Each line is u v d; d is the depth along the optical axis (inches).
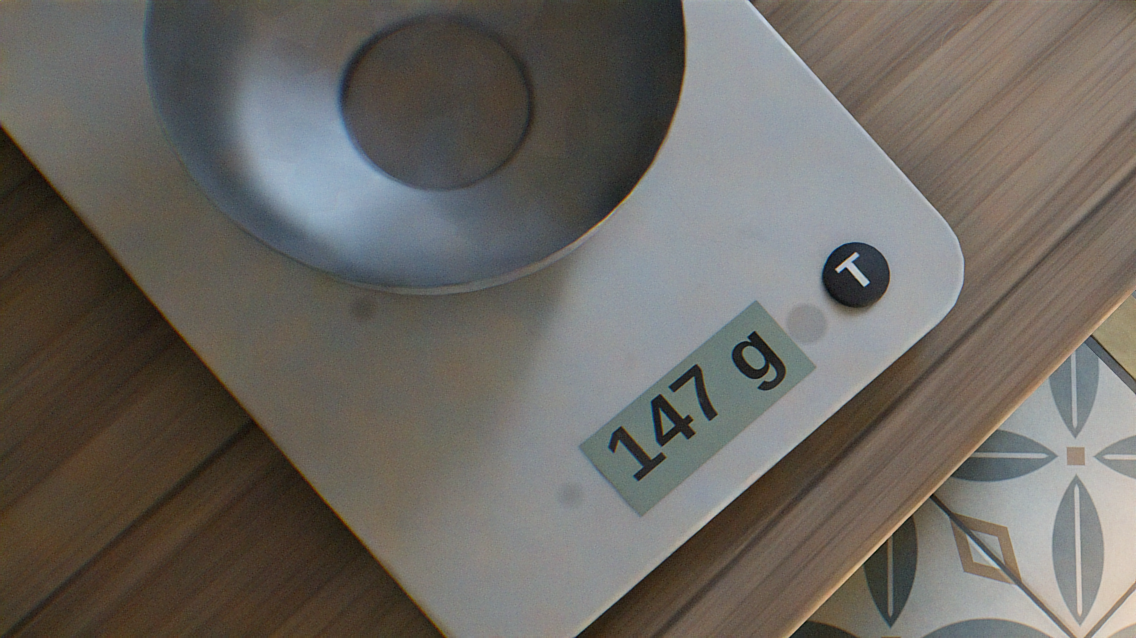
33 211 18.43
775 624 19.49
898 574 53.53
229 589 18.16
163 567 18.04
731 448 19.07
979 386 20.64
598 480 18.65
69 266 18.41
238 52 18.04
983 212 21.10
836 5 21.18
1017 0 21.78
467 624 18.02
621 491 18.67
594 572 18.44
